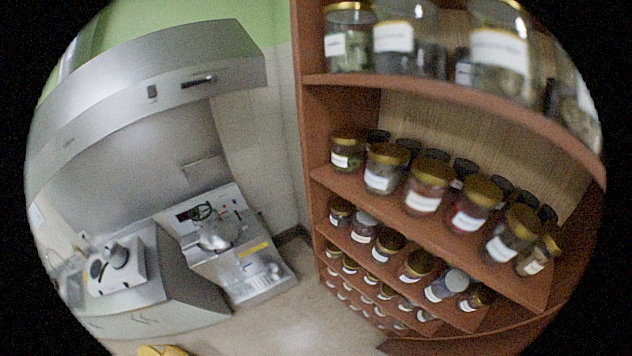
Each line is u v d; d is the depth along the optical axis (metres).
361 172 0.468
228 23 0.279
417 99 0.418
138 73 0.164
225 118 0.878
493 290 0.213
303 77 0.318
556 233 0.077
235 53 0.264
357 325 0.912
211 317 0.730
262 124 1.045
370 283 0.629
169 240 0.902
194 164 0.888
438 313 0.284
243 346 0.699
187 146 0.811
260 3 0.520
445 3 0.131
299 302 1.138
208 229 0.830
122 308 0.245
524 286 0.097
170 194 0.857
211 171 0.981
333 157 0.450
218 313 0.750
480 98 0.116
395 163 0.309
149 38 0.170
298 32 0.251
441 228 0.280
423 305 0.324
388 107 0.509
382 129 0.573
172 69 0.200
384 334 0.745
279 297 1.177
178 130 0.734
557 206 0.140
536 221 0.120
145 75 0.172
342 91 0.408
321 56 0.316
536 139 0.179
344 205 0.581
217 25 0.263
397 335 0.602
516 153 0.244
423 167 0.274
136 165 0.642
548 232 0.090
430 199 0.271
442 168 0.270
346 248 0.548
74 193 0.334
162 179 0.787
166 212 0.798
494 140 0.289
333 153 0.442
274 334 0.849
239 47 0.272
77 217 0.357
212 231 0.819
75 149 0.109
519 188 0.258
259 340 0.779
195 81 0.227
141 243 0.627
